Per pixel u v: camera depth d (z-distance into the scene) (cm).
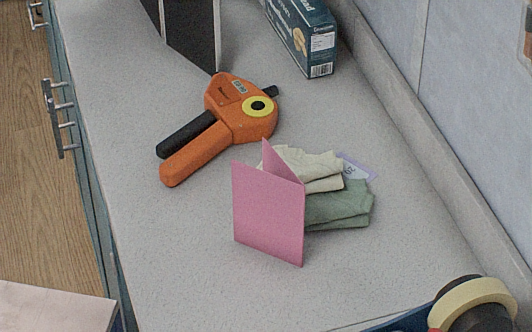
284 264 130.2
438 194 139.2
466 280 110.7
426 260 130.5
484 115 123.1
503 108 117.5
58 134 176.4
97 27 170.3
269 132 147.5
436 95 136.7
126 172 143.3
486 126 123.2
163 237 133.9
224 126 145.7
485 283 108.5
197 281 128.1
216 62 156.1
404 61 145.6
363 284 127.6
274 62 162.4
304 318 123.6
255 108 147.4
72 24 171.0
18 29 326.1
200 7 152.2
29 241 255.4
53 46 234.0
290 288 127.2
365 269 129.4
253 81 158.7
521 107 112.9
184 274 129.0
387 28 149.5
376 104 154.3
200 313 124.2
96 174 148.9
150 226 135.4
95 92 157.0
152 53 164.5
